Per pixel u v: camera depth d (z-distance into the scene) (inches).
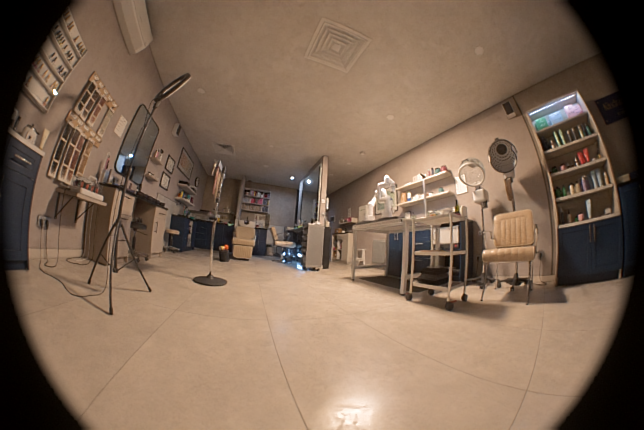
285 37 54.68
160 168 94.88
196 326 26.42
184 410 7.01
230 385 13.99
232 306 42.57
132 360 9.26
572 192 22.30
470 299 46.34
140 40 26.50
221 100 91.87
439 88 70.35
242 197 233.38
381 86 79.70
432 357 20.65
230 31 47.31
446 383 13.15
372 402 13.14
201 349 19.73
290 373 19.30
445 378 14.28
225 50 56.96
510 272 54.10
